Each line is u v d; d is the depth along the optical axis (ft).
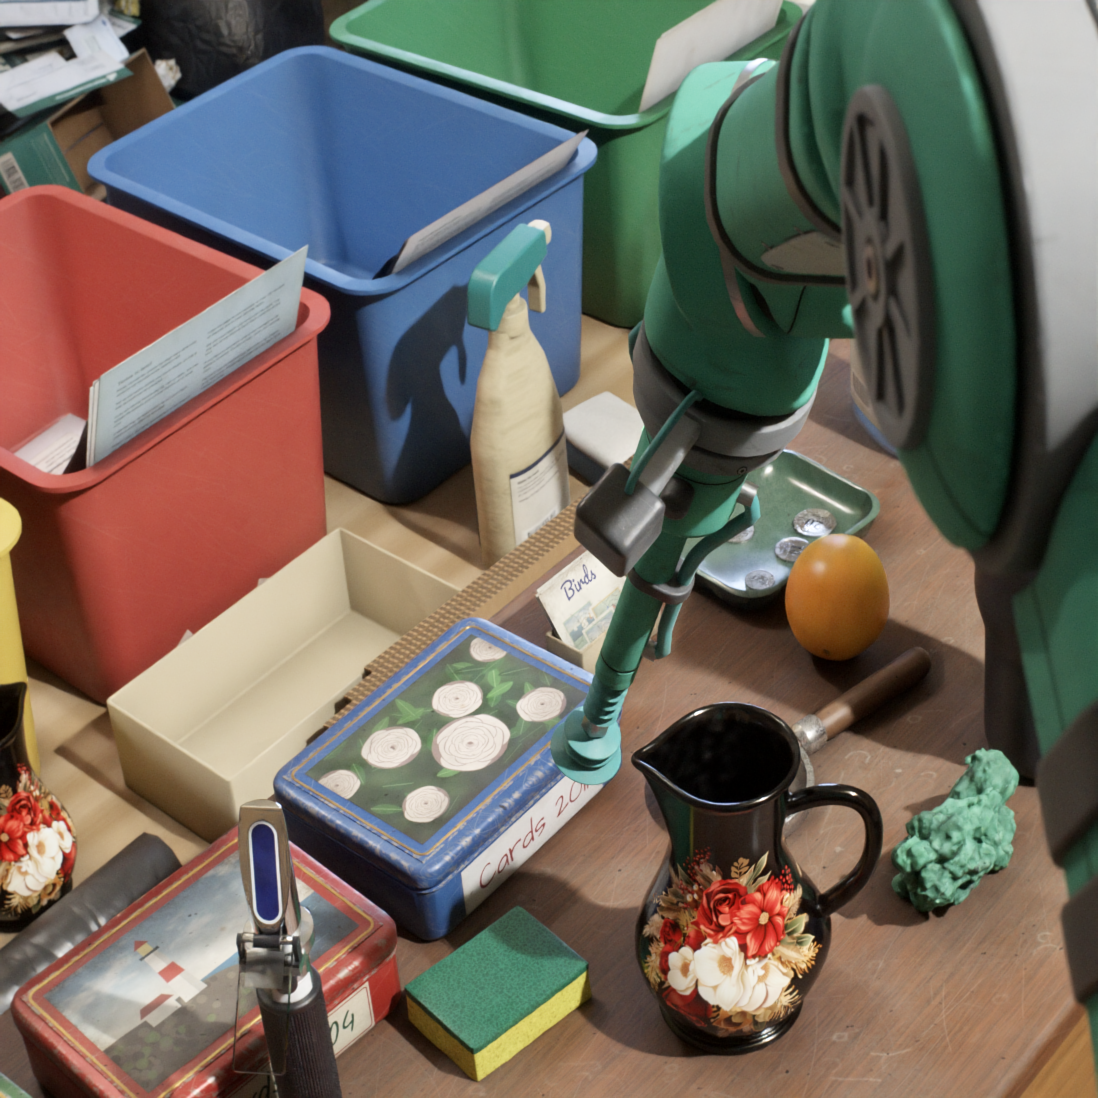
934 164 1.182
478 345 6.301
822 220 1.810
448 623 5.463
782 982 3.572
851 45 1.596
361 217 7.251
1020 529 1.218
